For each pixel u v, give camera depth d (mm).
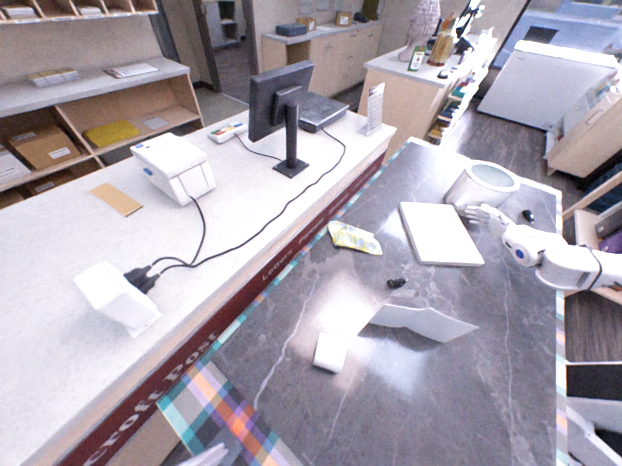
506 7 3283
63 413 385
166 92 2039
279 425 470
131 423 558
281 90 657
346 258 748
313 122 1016
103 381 416
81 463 480
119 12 1412
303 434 463
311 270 711
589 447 715
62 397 398
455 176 1089
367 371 542
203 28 3016
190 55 3347
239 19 5611
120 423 521
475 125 3368
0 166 1303
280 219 700
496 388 534
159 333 473
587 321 1492
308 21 2651
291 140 772
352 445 456
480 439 474
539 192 1044
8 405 387
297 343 572
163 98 2044
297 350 562
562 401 528
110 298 386
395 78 1833
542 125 3301
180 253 601
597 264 517
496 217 716
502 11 3326
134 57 1758
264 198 758
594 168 2333
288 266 719
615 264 512
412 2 3851
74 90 1361
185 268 573
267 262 723
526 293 702
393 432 473
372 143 1038
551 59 2904
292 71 647
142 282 476
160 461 886
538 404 519
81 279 404
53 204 687
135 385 499
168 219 675
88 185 750
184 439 450
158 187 741
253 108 632
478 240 832
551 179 2552
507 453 462
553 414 509
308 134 1058
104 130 1704
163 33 2961
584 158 2335
